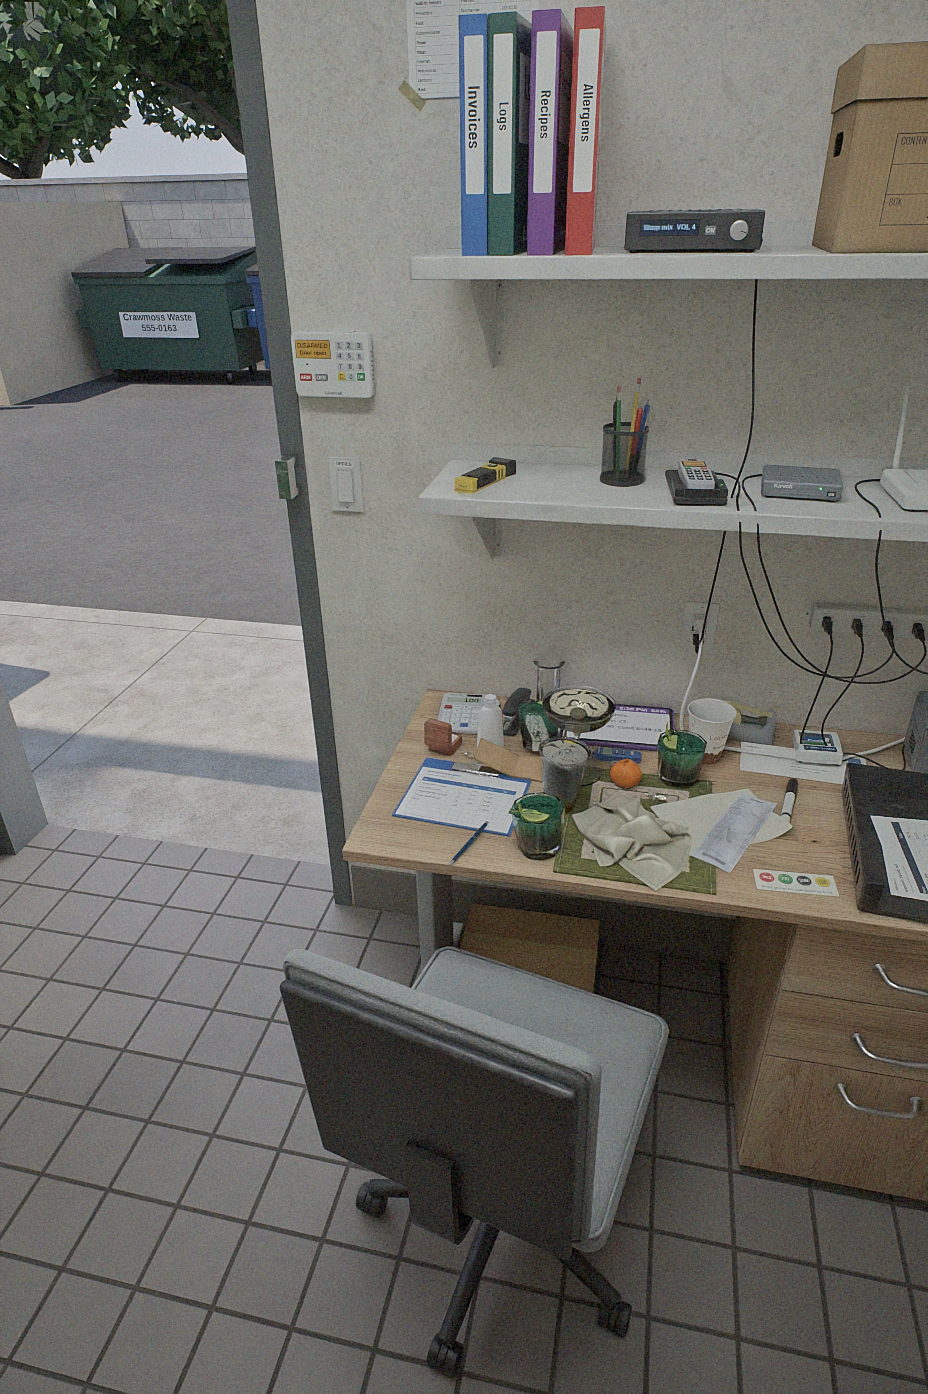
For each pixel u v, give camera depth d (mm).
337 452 1802
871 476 1588
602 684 1935
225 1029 2097
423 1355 1498
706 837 1535
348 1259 1636
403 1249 1651
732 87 1357
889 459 1567
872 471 1584
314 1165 1797
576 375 1621
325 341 1660
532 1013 1555
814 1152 1682
